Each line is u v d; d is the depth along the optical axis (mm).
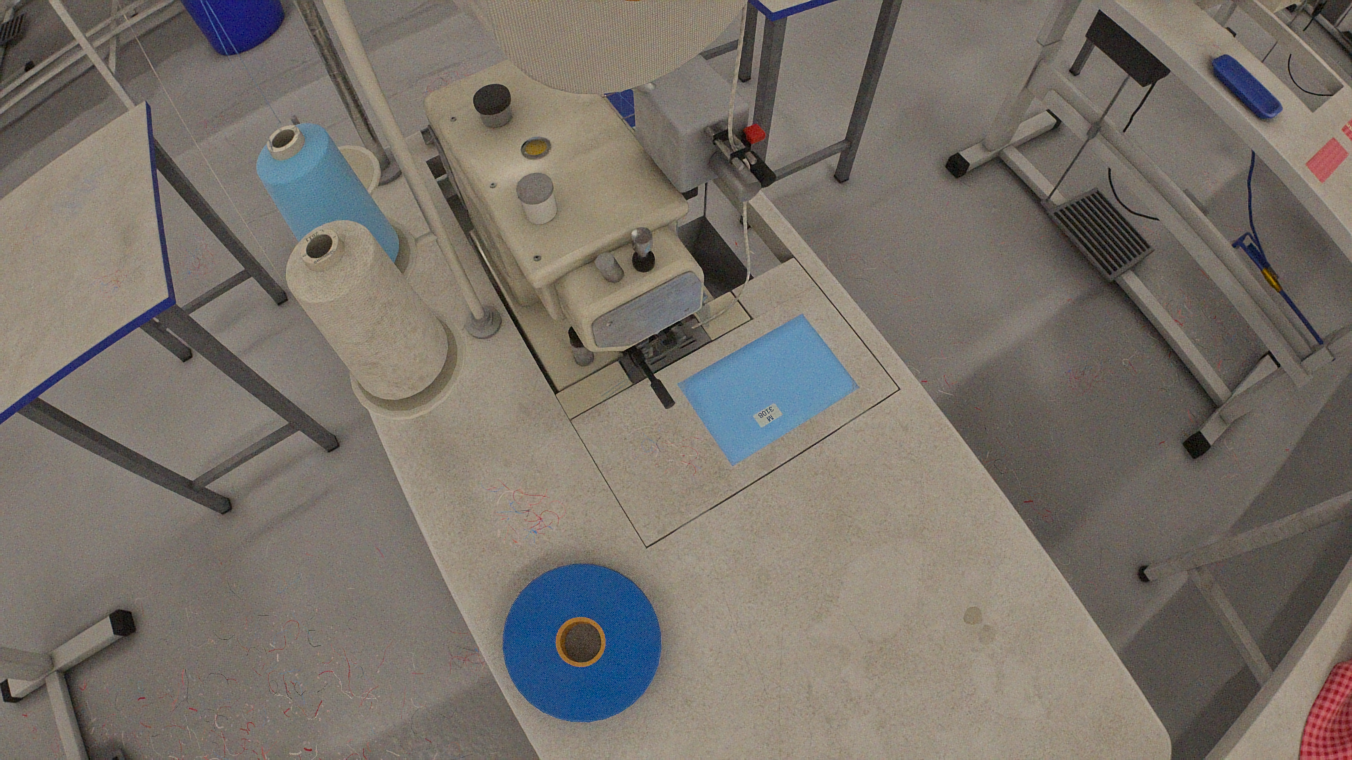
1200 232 1352
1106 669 615
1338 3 2403
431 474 698
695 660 626
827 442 720
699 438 720
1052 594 650
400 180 865
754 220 865
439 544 668
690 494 695
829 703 609
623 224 599
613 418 728
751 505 691
